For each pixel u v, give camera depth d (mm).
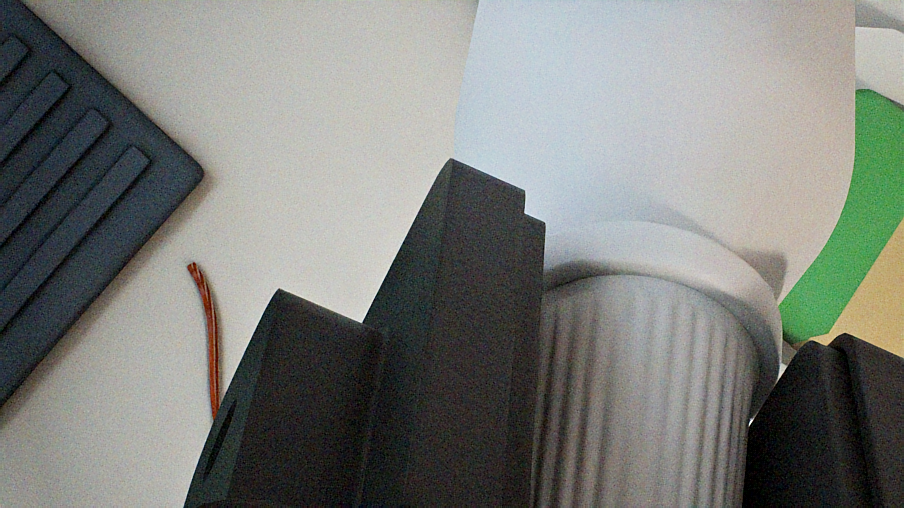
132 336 476
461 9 494
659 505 127
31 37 472
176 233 479
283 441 113
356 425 118
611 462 128
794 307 469
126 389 475
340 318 126
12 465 469
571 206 143
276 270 482
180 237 480
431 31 493
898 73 492
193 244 480
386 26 491
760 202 145
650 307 136
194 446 476
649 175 142
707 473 130
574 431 130
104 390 474
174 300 478
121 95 475
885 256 473
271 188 484
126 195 473
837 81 153
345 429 117
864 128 475
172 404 476
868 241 473
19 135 468
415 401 108
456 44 493
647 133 143
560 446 130
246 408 116
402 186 488
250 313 480
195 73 483
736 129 145
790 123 148
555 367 134
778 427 138
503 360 115
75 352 474
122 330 476
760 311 140
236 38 485
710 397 134
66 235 468
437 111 491
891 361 138
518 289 125
